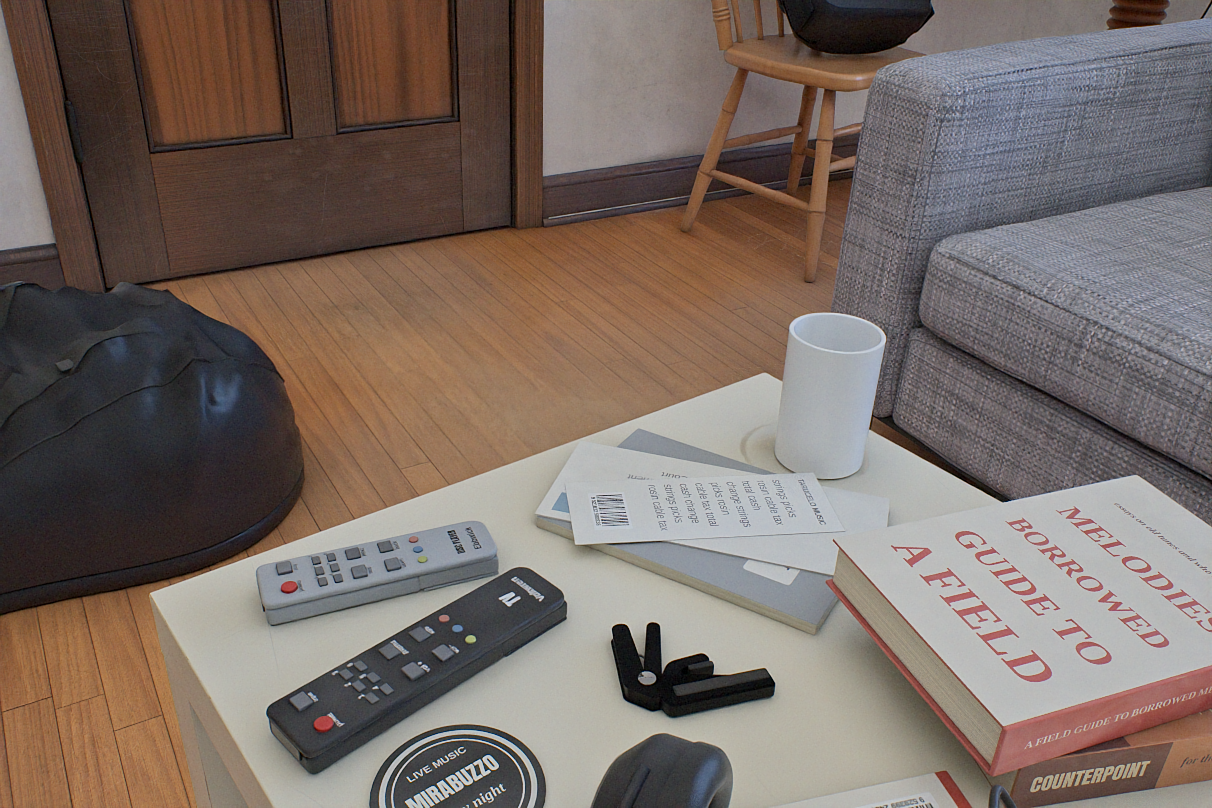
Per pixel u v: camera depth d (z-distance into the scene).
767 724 0.594
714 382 1.909
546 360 1.959
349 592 0.658
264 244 2.271
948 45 3.041
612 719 0.593
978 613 0.577
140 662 1.240
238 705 0.591
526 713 0.594
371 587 0.663
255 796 0.564
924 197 1.390
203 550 1.377
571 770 0.560
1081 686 0.531
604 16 2.442
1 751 1.118
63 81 1.943
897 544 0.629
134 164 2.067
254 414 1.395
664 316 2.151
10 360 1.304
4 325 1.338
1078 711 0.519
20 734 1.139
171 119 2.080
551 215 2.584
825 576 0.698
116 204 2.082
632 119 2.603
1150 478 1.191
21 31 1.860
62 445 1.274
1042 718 0.512
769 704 0.607
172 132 2.091
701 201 2.552
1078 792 0.552
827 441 0.797
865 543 0.629
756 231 2.614
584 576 0.702
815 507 0.764
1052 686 0.530
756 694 0.605
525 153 2.477
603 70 2.502
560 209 2.589
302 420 1.736
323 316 2.088
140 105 2.027
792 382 0.795
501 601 0.646
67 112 1.950
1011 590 0.596
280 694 0.599
